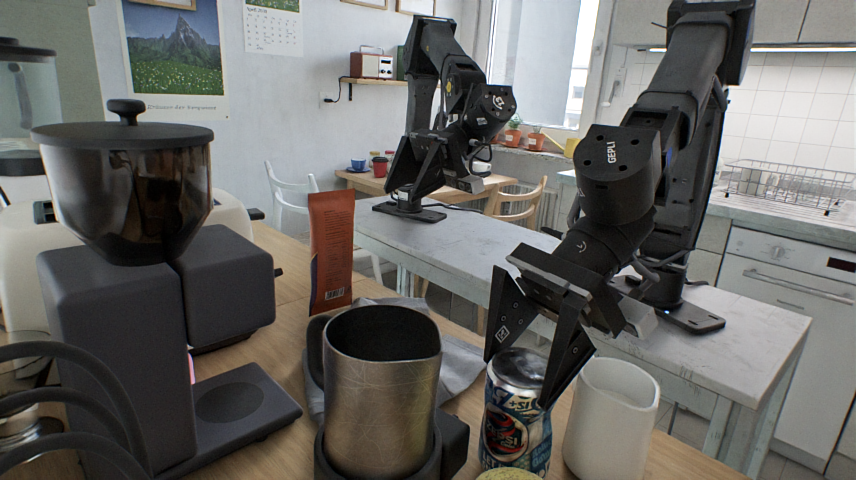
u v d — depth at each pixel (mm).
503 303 452
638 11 2017
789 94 1976
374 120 2810
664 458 494
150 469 221
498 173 3106
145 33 1896
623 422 418
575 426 457
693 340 670
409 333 429
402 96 2915
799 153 1987
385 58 2588
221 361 607
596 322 419
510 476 368
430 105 1065
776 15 1701
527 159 2930
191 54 2030
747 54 595
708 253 1770
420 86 1032
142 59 1911
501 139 3071
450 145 734
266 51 2250
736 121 2121
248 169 2339
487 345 462
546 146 2848
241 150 2290
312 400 536
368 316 426
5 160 829
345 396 354
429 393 361
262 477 439
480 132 764
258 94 2279
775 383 638
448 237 1041
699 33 531
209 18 2044
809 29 1646
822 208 1620
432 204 1265
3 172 835
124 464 195
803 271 1568
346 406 356
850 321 1509
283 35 2288
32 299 491
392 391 347
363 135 2781
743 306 791
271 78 2304
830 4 1599
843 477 1661
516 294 458
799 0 1651
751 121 2083
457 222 1156
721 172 2189
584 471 451
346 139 2703
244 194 2358
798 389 1639
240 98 2224
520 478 366
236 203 621
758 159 2089
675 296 744
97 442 187
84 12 1281
